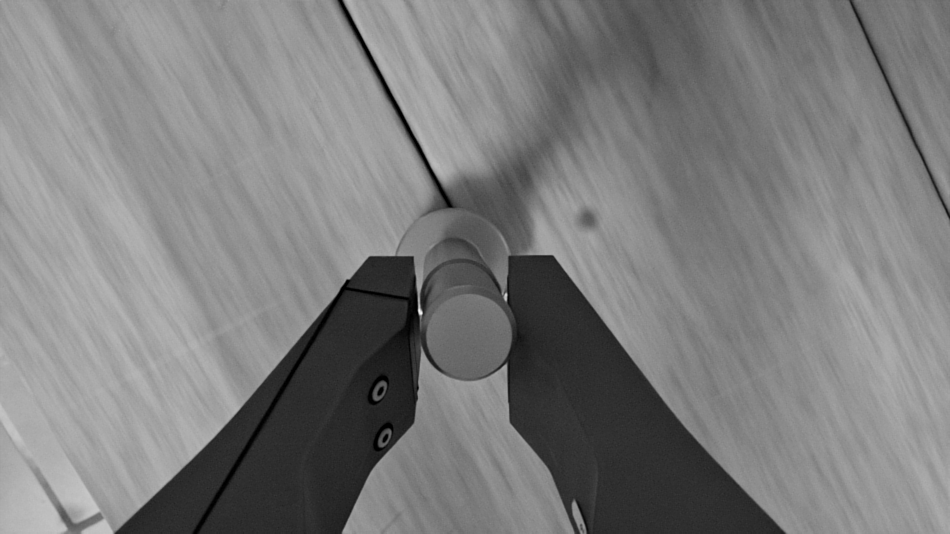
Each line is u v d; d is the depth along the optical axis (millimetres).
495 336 126
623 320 266
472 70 256
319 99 254
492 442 267
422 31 254
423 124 256
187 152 252
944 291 273
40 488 1134
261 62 252
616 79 259
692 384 270
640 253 265
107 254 253
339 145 255
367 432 138
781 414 272
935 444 277
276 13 251
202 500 109
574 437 124
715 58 261
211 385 259
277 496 109
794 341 271
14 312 253
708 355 269
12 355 254
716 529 105
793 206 267
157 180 253
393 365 139
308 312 259
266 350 259
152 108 251
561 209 262
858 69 264
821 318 271
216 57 251
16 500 1133
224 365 259
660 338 267
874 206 268
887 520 278
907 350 273
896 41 264
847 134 266
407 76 255
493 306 126
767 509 275
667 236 265
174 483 111
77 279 254
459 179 259
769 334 270
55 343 255
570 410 124
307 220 257
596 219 263
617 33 258
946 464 278
